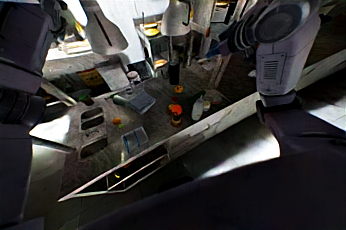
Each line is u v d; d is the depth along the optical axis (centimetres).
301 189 8.8
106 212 115.1
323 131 22.5
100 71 171.0
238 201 8.4
